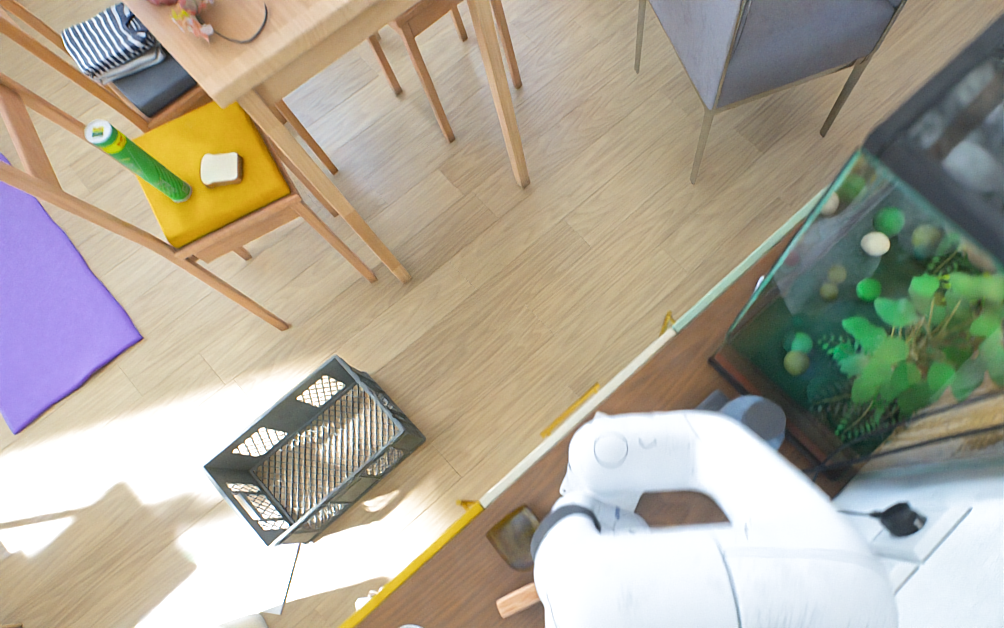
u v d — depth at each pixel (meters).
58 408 1.447
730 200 1.588
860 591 0.155
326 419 1.443
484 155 1.618
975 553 0.324
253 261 1.541
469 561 0.591
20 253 1.538
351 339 1.492
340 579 1.355
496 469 1.416
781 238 0.679
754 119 1.648
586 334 1.497
